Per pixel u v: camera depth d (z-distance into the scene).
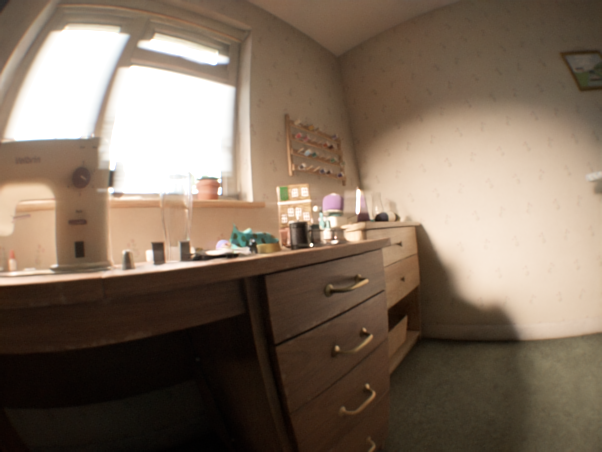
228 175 1.039
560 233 0.785
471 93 1.068
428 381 0.875
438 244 1.319
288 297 0.322
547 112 0.750
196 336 0.507
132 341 0.501
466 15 0.924
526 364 0.690
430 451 0.460
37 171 0.159
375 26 1.352
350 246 0.417
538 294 0.874
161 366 0.552
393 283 1.032
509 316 0.993
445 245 1.288
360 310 0.457
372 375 0.474
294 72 1.276
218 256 0.296
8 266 0.209
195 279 0.208
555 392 0.415
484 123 1.049
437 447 0.467
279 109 1.150
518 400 0.506
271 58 1.132
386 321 0.542
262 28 1.087
